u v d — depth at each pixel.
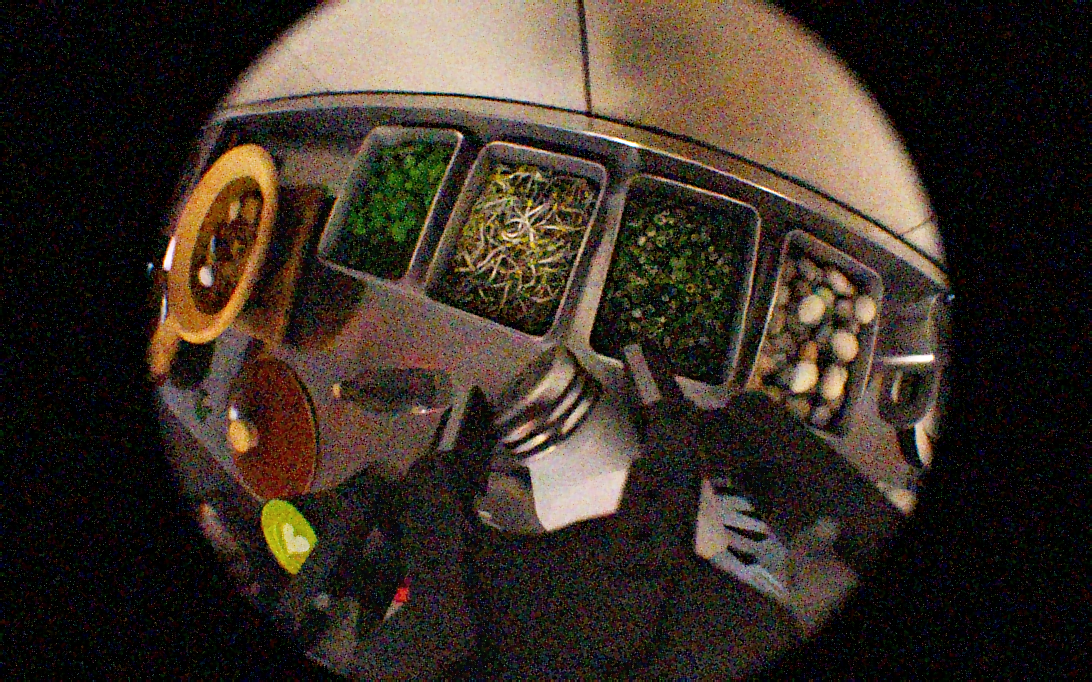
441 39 0.225
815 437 0.066
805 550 0.052
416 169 0.328
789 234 0.259
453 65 0.258
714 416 0.091
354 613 0.064
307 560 0.072
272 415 0.340
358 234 0.330
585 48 0.208
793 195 0.246
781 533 0.068
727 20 0.140
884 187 0.196
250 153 0.295
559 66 0.233
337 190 0.381
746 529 0.290
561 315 0.285
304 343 0.366
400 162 0.348
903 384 0.277
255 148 0.292
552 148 0.314
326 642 0.056
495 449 0.327
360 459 0.344
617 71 0.221
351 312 0.360
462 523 0.080
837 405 0.256
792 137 0.209
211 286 0.338
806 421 0.271
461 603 0.051
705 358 0.292
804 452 0.064
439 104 0.294
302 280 0.374
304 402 0.351
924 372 0.209
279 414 0.340
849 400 0.253
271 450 0.335
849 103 0.149
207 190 0.314
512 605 0.056
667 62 0.195
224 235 0.344
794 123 0.195
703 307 0.285
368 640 0.052
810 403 0.273
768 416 0.077
